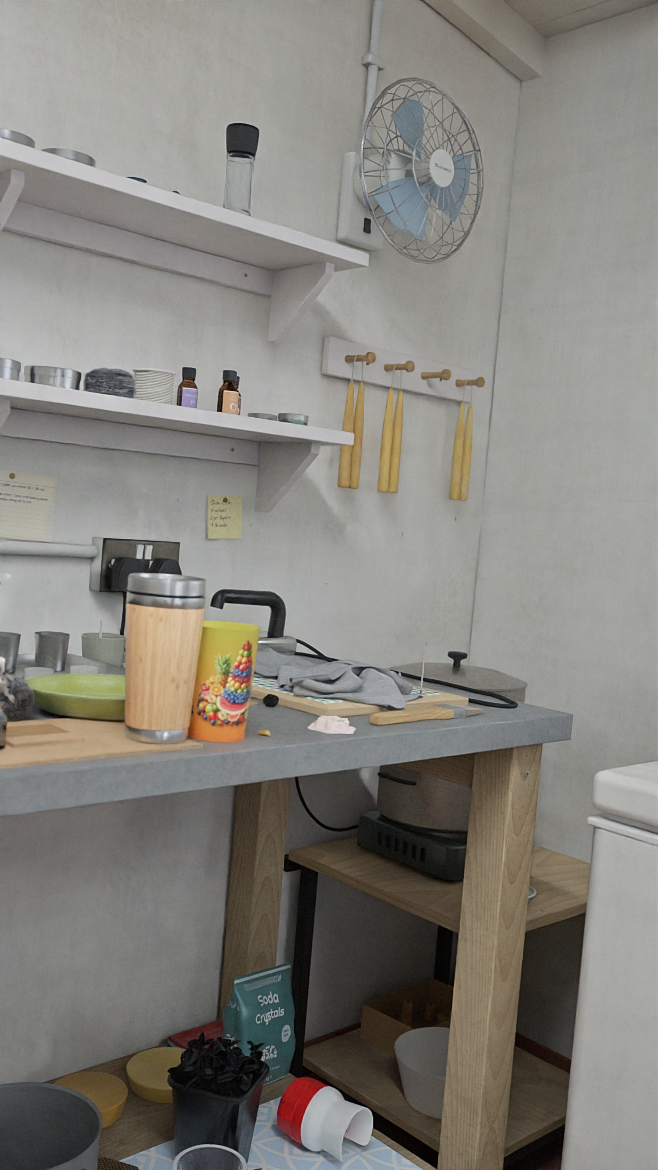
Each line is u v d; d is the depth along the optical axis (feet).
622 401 7.108
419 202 6.387
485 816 5.190
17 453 5.458
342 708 4.629
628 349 7.083
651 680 6.919
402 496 7.371
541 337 7.587
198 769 3.717
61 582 5.698
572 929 7.316
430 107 7.181
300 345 6.636
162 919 6.355
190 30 5.890
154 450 5.912
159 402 5.560
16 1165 4.819
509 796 5.093
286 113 6.386
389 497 7.287
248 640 3.939
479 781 5.220
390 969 7.762
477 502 7.906
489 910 5.162
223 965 6.640
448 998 7.620
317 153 6.573
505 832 5.104
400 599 7.455
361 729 4.397
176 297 6.001
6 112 5.248
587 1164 4.774
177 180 5.932
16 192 4.796
